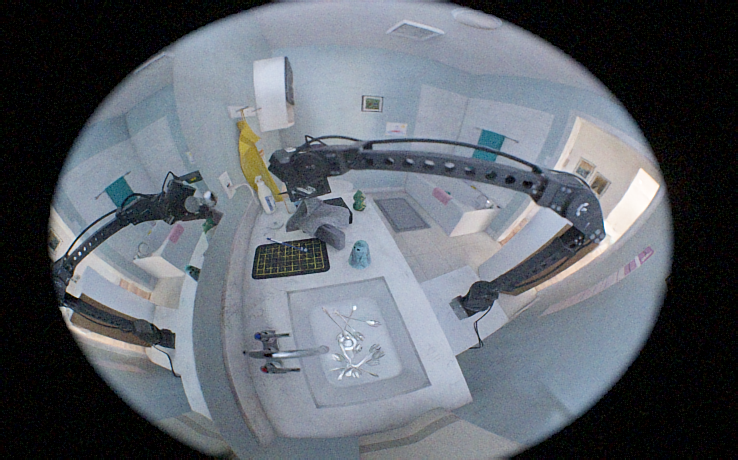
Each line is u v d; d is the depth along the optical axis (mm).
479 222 1716
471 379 343
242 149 529
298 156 242
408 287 497
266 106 657
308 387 261
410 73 910
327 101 1168
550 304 696
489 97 925
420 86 1080
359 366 423
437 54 520
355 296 611
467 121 1471
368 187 2372
